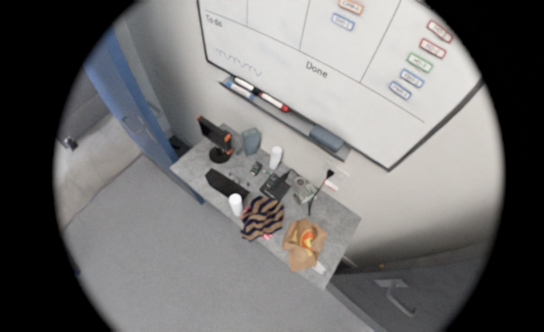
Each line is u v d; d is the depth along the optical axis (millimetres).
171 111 1648
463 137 461
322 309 1488
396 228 917
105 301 1289
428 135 508
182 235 1621
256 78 760
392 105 519
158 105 1703
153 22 891
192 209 1733
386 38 412
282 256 893
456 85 383
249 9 556
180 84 1202
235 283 1507
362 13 403
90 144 1894
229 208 966
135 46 1196
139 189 1751
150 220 1640
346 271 1017
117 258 1459
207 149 1105
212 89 1028
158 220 1650
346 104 608
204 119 904
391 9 361
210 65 891
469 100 381
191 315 1362
